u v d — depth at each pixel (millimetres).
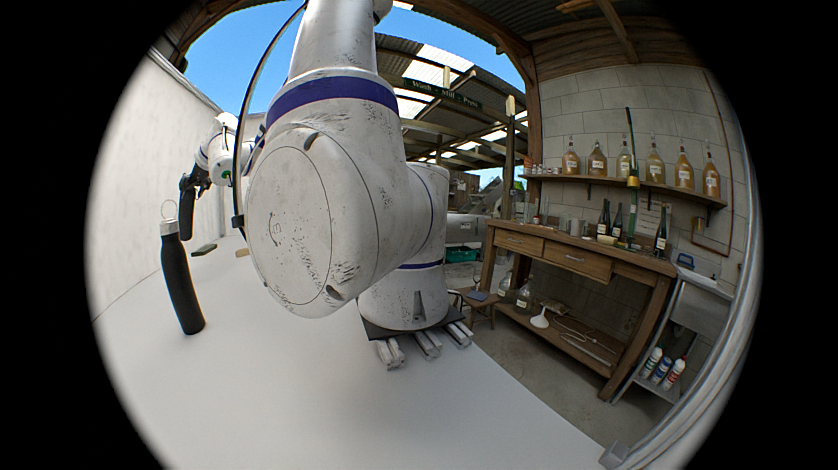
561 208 1509
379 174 139
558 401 753
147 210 234
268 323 328
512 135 2864
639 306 833
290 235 121
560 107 1268
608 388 623
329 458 116
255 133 1044
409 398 226
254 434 102
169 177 369
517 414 188
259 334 287
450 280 2620
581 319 1324
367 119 134
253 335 278
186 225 359
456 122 4407
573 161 1174
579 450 100
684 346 365
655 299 483
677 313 355
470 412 202
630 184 657
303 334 326
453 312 402
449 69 2121
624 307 958
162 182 319
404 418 192
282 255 129
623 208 964
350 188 103
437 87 2130
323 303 124
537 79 1382
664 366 356
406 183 181
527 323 1332
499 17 1031
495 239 1606
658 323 648
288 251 125
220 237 1064
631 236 751
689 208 420
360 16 119
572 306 1424
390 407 207
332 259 112
